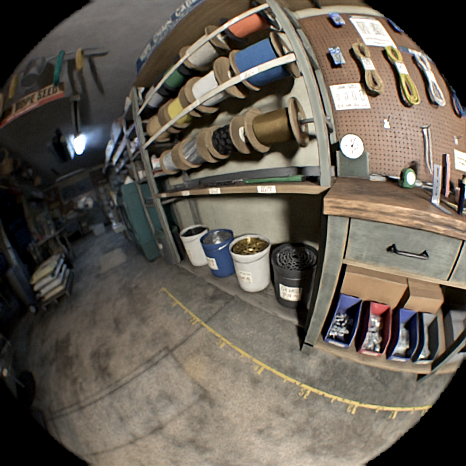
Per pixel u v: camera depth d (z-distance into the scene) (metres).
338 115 0.569
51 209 4.122
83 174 5.028
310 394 0.466
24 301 1.042
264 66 0.369
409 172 0.291
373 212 0.268
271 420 0.394
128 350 0.864
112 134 2.519
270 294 1.115
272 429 0.343
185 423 0.413
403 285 0.465
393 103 0.306
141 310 1.265
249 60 0.449
